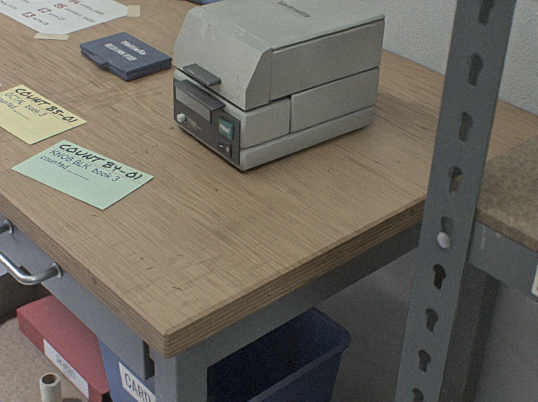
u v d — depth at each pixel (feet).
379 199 2.967
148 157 3.145
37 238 2.836
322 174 3.088
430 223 1.995
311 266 2.714
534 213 1.877
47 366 5.548
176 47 3.150
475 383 4.142
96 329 2.943
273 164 3.133
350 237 2.794
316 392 4.102
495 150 3.268
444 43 3.768
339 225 2.833
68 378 5.439
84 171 3.048
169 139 3.257
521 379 4.080
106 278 2.571
